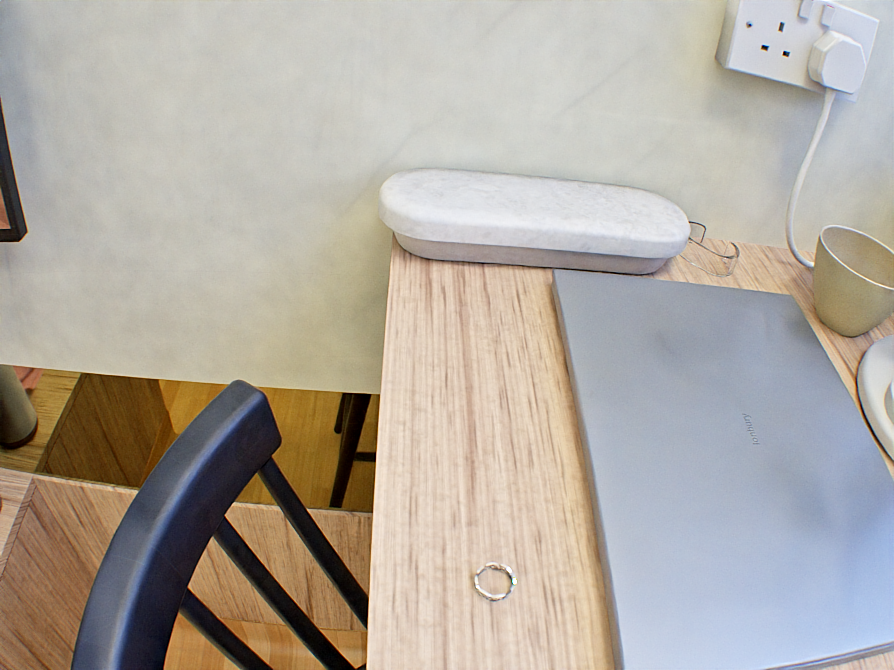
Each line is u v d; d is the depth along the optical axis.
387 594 0.290
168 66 0.475
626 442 0.356
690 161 0.548
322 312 0.644
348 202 0.568
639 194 0.542
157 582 0.333
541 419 0.391
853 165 0.544
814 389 0.407
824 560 0.294
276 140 0.526
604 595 0.298
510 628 0.281
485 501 0.340
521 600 0.294
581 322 0.440
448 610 0.286
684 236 0.503
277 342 0.667
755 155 0.542
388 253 0.603
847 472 0.346
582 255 0.507
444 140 0.534
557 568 0.309
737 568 0.292
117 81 0.478
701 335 0.442
